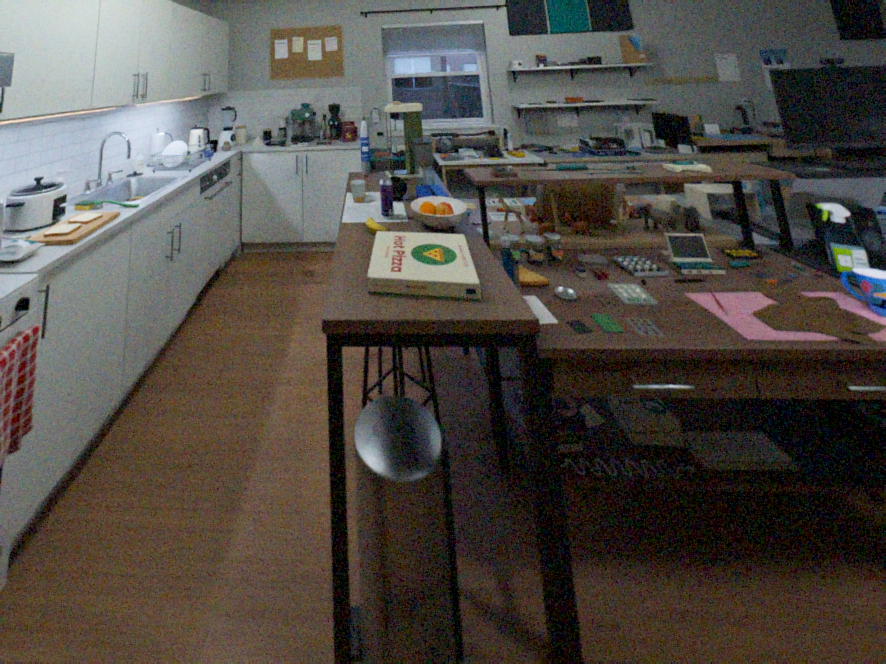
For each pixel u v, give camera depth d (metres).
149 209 2.062
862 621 1.050
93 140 2.466
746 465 1.217
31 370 1.196
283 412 1.780
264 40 4.353
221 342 2.273
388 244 1.311
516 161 3.313
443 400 1.810
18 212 1.693
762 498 1.354
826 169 1.504
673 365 1.065
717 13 4.066
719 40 4.016
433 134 3.877
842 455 1.244
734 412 1.415
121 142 2.743
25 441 1.286
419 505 0.982
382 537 0.979
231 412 1.791
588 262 1.535
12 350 1.135
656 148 3.481
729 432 1.327
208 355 2.169
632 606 1.097
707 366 1.060
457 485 1.436
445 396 1.832
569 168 1.643
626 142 3.684
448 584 0.996
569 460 1.263
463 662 1.006
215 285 2.910
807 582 1.132
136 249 1.933
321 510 1.371
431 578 0.961
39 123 2.068
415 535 0.967
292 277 2.981
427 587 0.953
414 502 0.980
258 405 1.823
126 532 1.328
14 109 1.589
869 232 1.417
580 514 1.327
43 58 1.743
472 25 4.250
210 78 3.593
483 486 1.429
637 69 4.020
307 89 4.219
